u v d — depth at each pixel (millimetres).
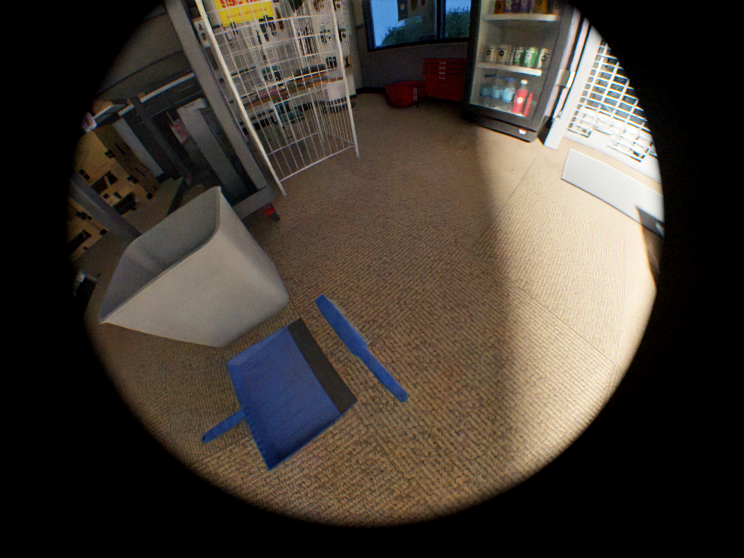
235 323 345
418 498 150
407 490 163
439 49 1428
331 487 175
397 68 1960
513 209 563
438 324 369
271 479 180
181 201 719
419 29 1484
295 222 676
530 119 781
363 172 853
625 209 440
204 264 228
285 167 1041
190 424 234
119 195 1065
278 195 831
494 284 404
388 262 504
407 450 212
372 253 533
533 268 406
